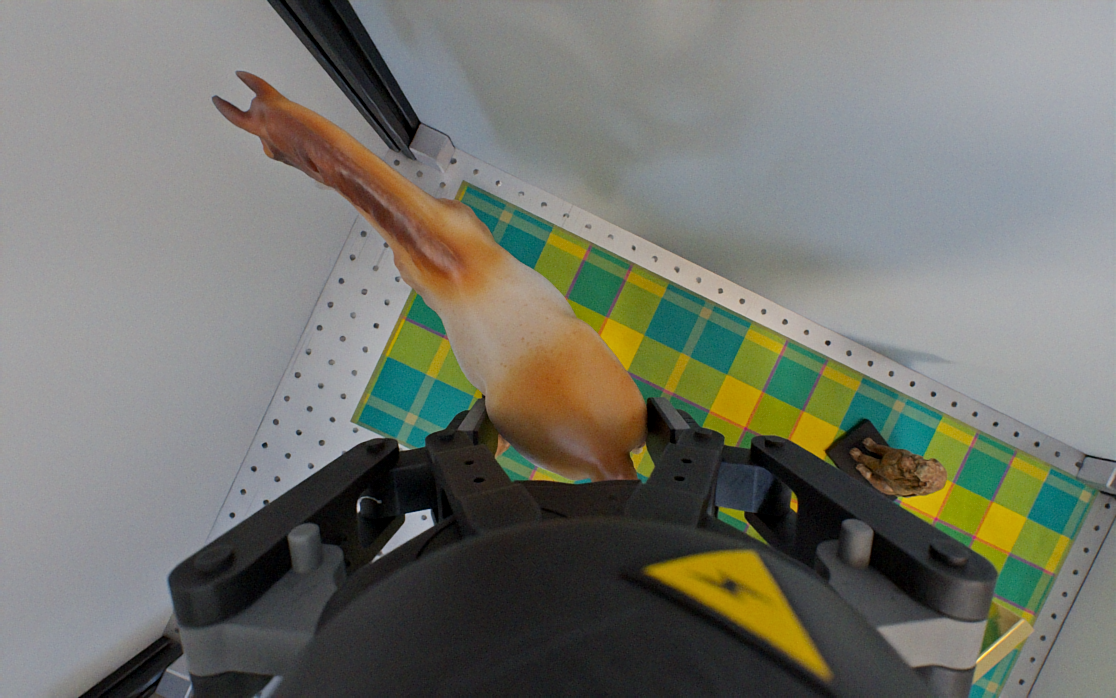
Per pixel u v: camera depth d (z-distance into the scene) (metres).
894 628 0.066
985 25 0.121
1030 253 0.199
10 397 0.207
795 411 0.430
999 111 0.143
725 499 0.119
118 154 0.204
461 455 0.099
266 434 0.418
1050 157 0.150
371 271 0.417
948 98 0.146
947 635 0.068
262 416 0.414
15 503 0.231
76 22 0.170
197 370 0.311
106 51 0.183
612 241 0.422
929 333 0.332
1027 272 0.213
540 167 0.367
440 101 0.331
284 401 0.417
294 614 0.069
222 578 0.066
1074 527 0.440
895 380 0.433
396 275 0.417
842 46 0.146
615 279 0.422
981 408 0.436
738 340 0.427
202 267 0.276
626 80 0.211
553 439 0.137
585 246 0.421
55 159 0.183
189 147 0.234
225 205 0.272
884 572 0.076
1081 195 0.159
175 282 0.263
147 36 0.194
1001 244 0.202
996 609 0.268
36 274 0.195
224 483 0.404
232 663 0.068
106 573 0.315
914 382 0.434
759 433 0.429
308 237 0.361
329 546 0.086
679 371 0.426
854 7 0.132
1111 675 0.398
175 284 0.263
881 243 0.246
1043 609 0.442
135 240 0.229
